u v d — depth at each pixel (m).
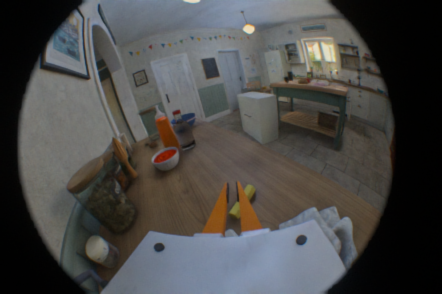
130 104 2.232
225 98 3.723
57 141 0.187
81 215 0.184
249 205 0.105
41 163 0.103
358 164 0.808
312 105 2.803
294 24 1.986
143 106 2.833
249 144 0.415
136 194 0.331
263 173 0.286
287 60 2.948
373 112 0.891
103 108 0.650
